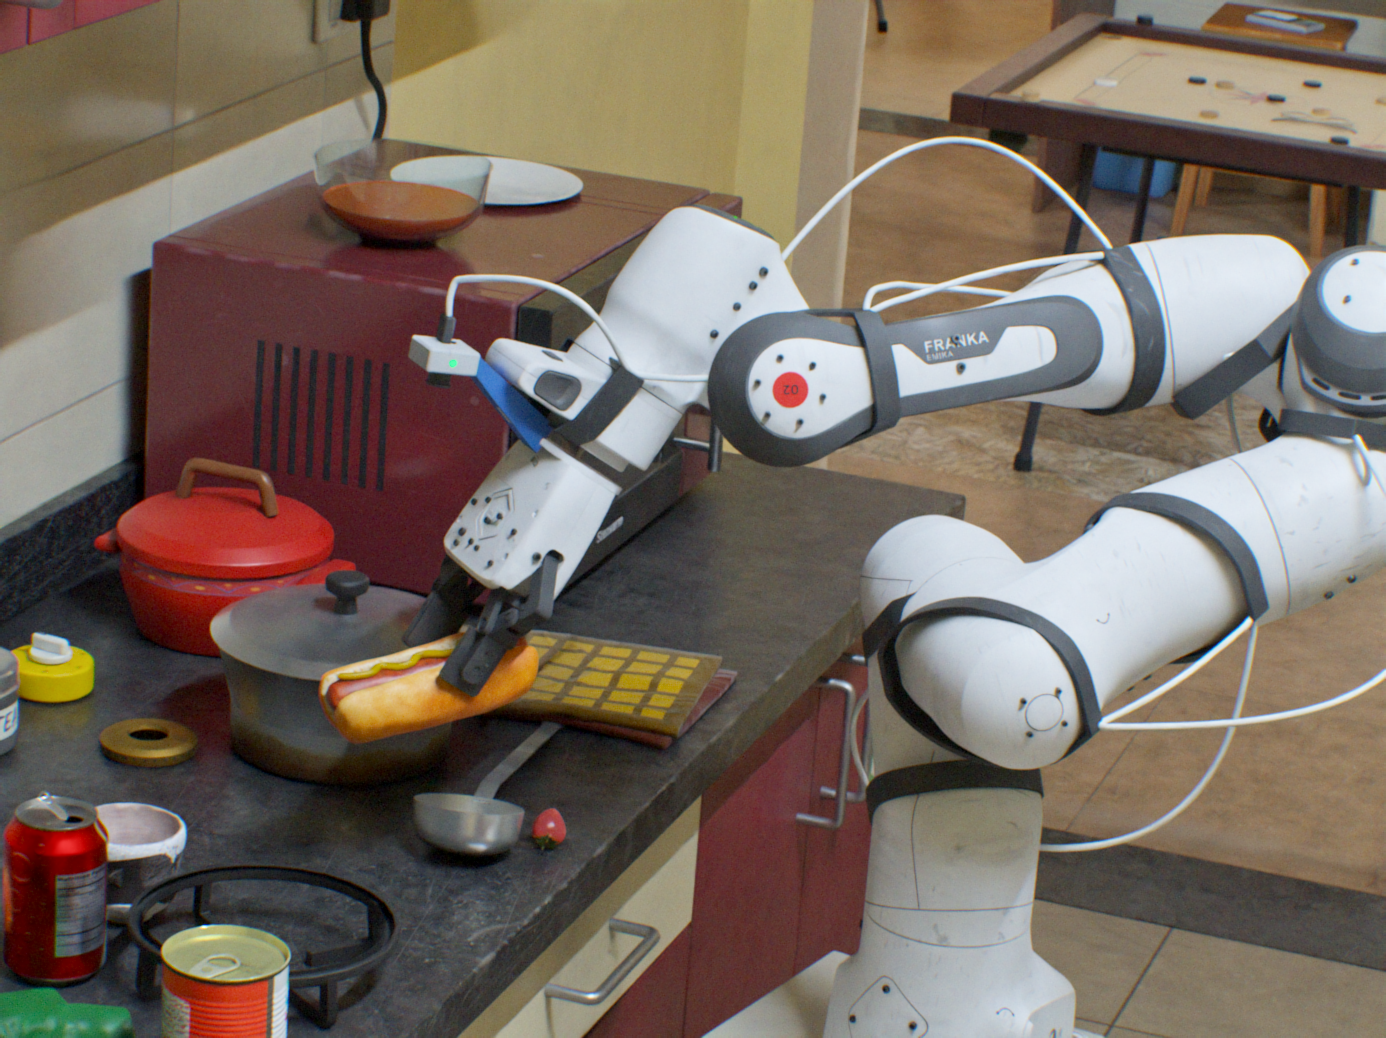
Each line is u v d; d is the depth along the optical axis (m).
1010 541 6.111
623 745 2.866
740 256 2.533
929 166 8.589
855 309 2.486
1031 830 2.456
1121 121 6.128
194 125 3.217
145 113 3.127
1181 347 2.530
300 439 3.106
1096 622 2.364
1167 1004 4.510
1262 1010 4.512
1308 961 4.655
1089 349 2.496
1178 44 6.876
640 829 2.755
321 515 3.119
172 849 2.479
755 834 3.172
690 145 4.463
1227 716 5.437
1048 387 2.491
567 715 2.880
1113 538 2.407
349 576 2.777
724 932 3.137
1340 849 4.999
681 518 3.384
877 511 3.445
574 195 3.354
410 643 2.597
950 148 8.780
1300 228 8.303
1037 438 6.659
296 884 2.581
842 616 3.179
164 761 2.754
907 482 6.364
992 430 6.684
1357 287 2.445
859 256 7.770
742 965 3.206
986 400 2.483
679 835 2.969
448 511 3.077
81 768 2.742
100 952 2.410
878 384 2.457
